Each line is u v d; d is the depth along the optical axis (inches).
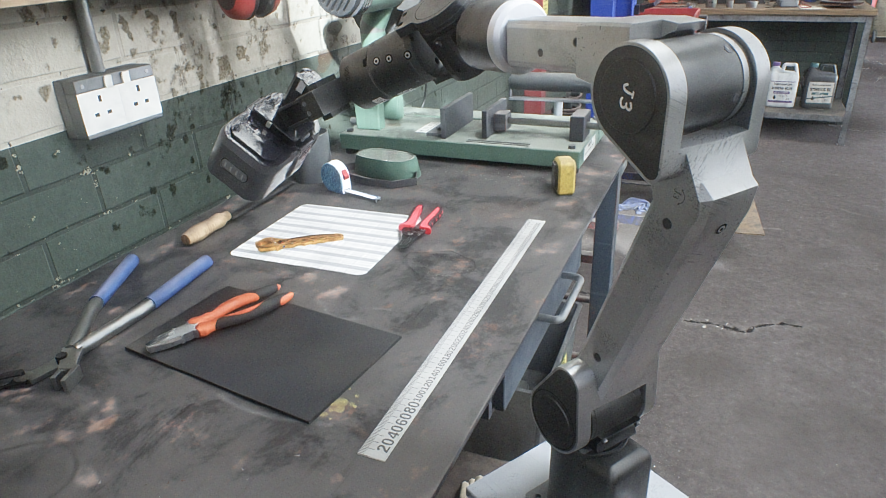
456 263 37.60
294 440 24.63
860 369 81.74
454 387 27.10
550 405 20.72
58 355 29.45
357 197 48.46
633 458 21.10
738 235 119.88
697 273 16.45
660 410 76.97
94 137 36.45
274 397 26.81
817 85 168.29
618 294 17.58
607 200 61.70
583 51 16.13
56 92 35.61
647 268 16.34
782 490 64.77
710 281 104.68
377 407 26.17
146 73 39.09
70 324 33.47
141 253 41.25
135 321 32.99
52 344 31.77
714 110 14.50
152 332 32.00
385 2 52.21
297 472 23.09
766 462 68.37
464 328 31.13
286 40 53.71
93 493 22.58
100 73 36.85
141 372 29.22
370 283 35.91
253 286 36.31
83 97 35.42
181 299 35.35
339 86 24.49
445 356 29.10
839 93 179.50
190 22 43.93
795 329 90.82
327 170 49.25
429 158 56.39
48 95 35.36
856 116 190.97
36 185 35.51
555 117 59.41
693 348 88.08
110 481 23.08
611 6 111.22
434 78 23.45
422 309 33.05
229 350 30.19
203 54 45.48
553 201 45.67
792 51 180.96
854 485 64.70
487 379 27.48
